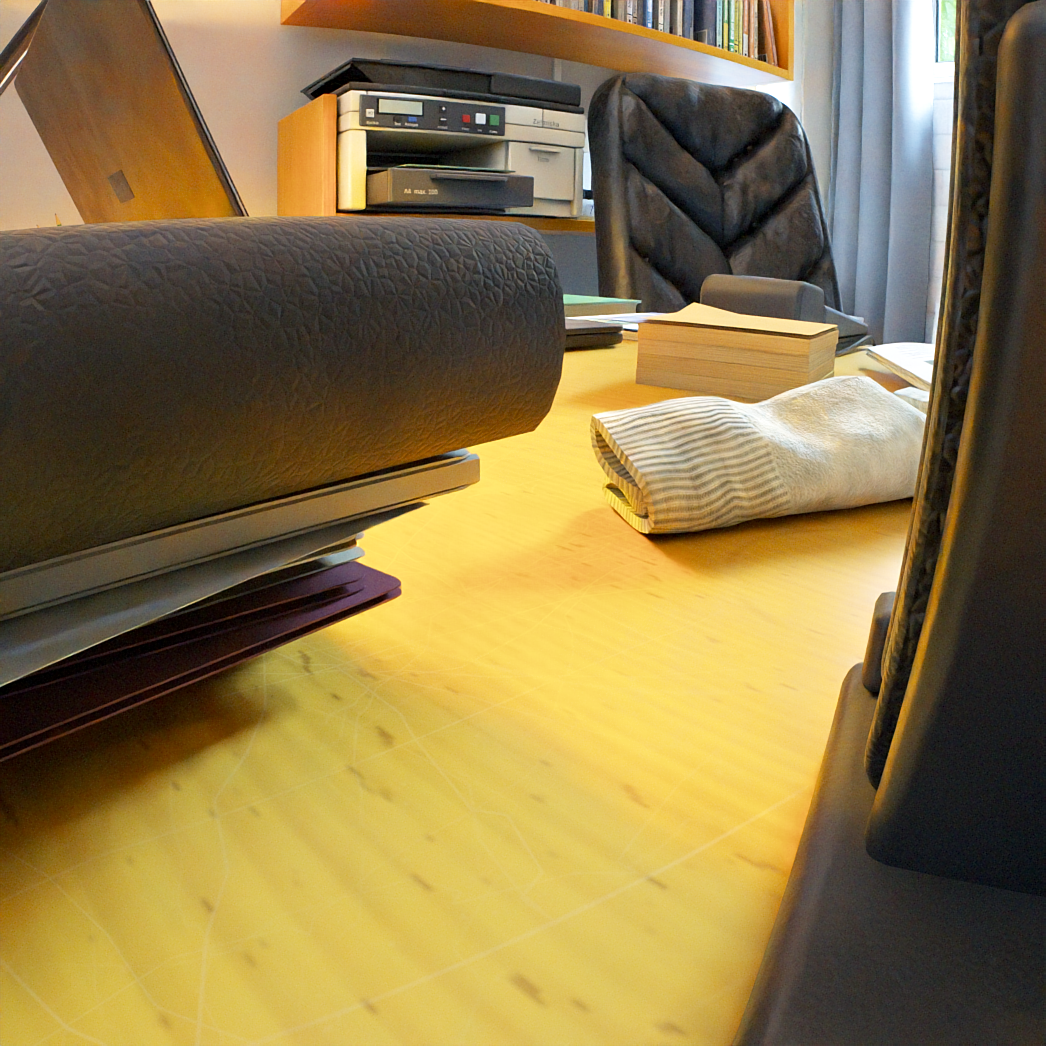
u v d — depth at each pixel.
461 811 0.095
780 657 0.135
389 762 0.105
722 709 0.119
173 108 0.331
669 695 0.123
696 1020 0.066
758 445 0.198
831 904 0.065
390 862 0.086
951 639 0.056
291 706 0.116
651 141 1.287
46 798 0.090
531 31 1.333
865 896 0.065
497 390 0.116
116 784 0.094
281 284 0.085
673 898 0.082
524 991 0.069
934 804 0.063
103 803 0.090
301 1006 0.065
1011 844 0.061
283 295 0.085
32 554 0.072
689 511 0.185
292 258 0.087
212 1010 0.063
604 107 1.282
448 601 0.154
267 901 0.078
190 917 0.075
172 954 0.069
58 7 0.356
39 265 0.065
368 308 0.094
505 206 1.206
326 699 0.119
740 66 1.507
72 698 0.091
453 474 0.131
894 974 0.056
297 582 0.124
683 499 0.184
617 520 0.202
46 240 0.067
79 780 0.094
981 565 0.052
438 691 0.123
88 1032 0.058
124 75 0.348
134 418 0.074
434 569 0.169
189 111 0.323
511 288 0.113
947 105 2.233
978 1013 0.051
